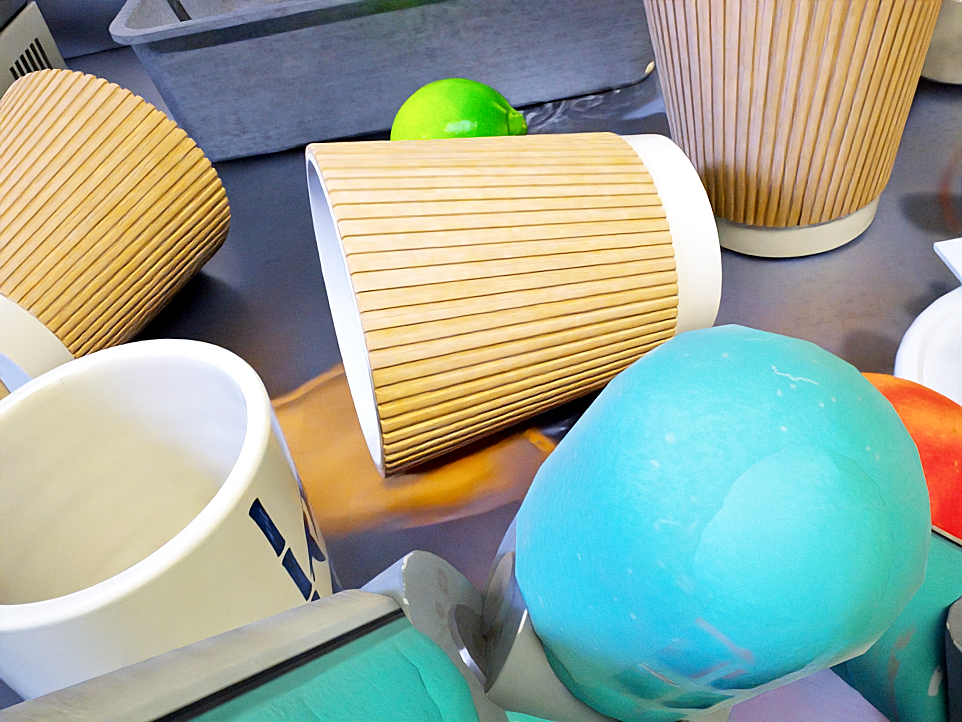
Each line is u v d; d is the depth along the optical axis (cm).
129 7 46.0
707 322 27.8
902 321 30.4
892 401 19.5
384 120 47.1
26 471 20.5
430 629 6.2
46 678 16.4
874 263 32.9
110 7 65.9
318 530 20.7
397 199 23.9
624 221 25.6
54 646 15.6
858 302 31.5
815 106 28.8
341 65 44.7
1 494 20.0
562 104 47.3
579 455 5.3
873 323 30.6
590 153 26.5
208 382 20.5
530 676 6.1
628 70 46.1
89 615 15.3
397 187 24.1
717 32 28.1
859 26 26.9
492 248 24.2
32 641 15.5
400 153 25.6
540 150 26.5
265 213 44.2
